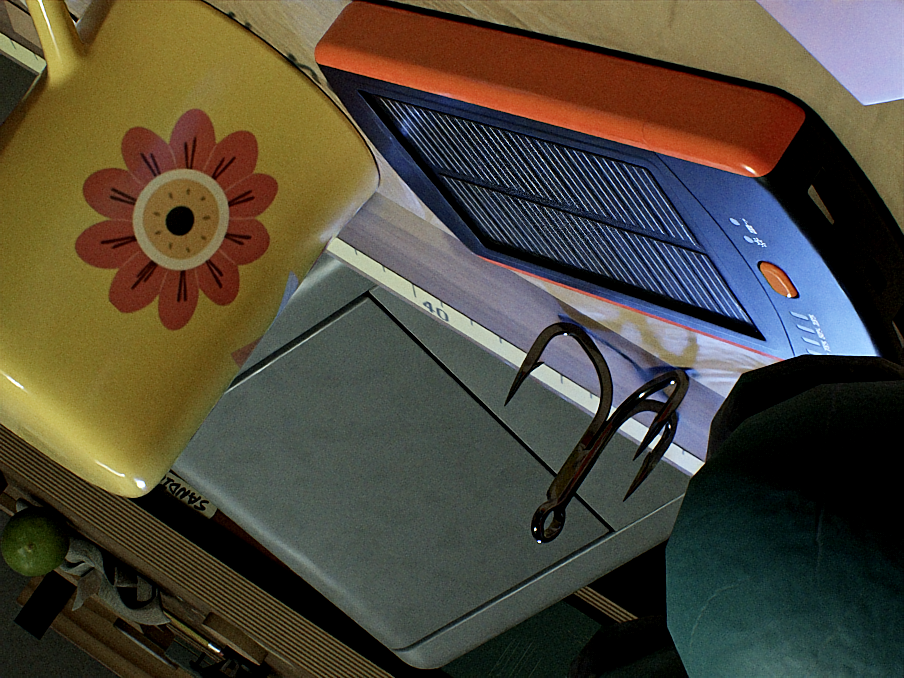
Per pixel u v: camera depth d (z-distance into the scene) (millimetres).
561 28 378
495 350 588
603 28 367
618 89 365
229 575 1651
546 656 1640
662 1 344
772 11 302
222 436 1297
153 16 483
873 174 351
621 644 83
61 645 2294
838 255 353
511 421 1305
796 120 343
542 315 535
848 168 351
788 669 62
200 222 475
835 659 61
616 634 83
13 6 584
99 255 466
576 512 1359
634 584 2276
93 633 2266
